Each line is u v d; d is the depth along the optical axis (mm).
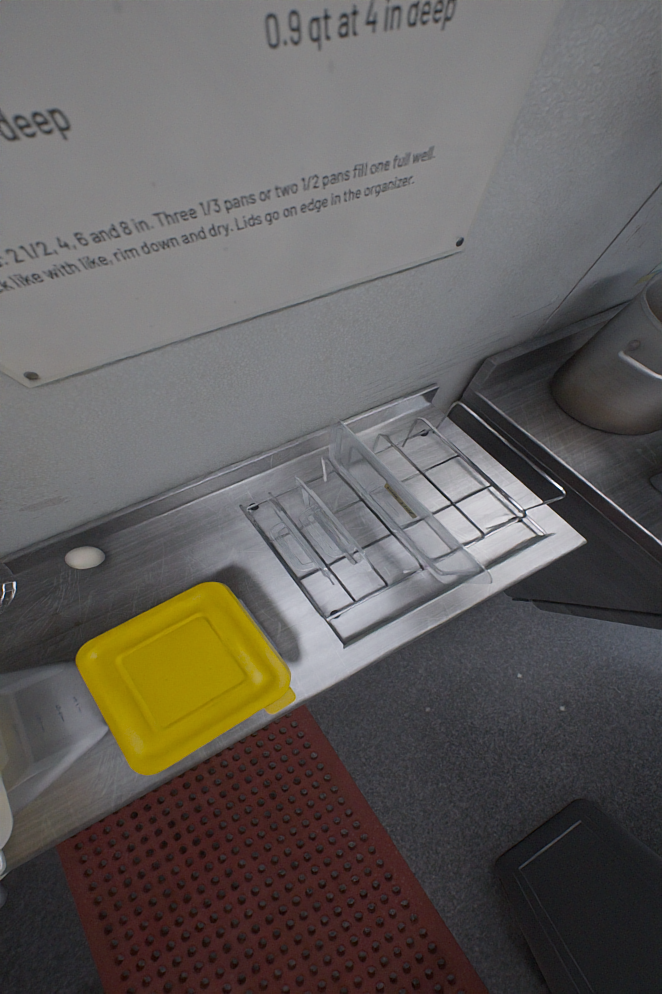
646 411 547
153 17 133
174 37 139
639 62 241
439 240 304
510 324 532
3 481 336
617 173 334
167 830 1040
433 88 197
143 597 501
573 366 604
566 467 603
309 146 195
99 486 422
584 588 799
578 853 930
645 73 251
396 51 175
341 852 1032
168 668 376
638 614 708
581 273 486
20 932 955
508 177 280
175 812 1057
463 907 986
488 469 597
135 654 381
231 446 482
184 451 437
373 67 176
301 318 318
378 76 181
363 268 294
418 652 1261
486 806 1081
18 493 363
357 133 200
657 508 570
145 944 941
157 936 948
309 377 413
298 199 219
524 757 1134
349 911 973
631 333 485
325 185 218
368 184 230
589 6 197
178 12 134
